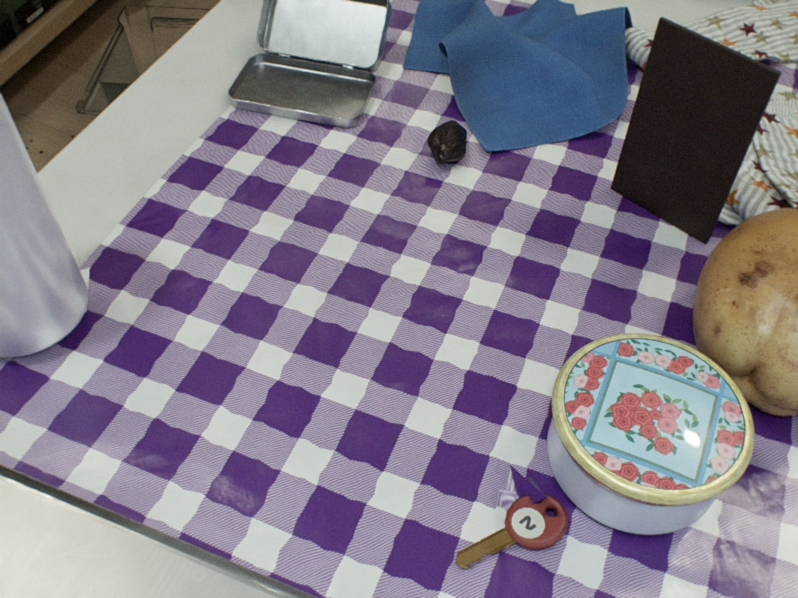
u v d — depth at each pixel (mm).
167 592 224
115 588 224
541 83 583
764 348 387
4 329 409
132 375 430
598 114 568
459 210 517
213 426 412
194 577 226
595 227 511
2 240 375
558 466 383
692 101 455
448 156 532
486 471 399
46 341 425
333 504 386
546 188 533
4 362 433
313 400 423
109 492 387
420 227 506
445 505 387
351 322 457
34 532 234
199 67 609
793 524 386
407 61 618
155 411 416
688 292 478
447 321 459
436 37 633
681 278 485
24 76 1985
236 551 370
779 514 389
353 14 605
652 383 375
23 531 234
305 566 367
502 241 501
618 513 365
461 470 399
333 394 426
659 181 501
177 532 375
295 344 446
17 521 236
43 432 407
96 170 533
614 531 381
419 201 521
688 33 435
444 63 617
